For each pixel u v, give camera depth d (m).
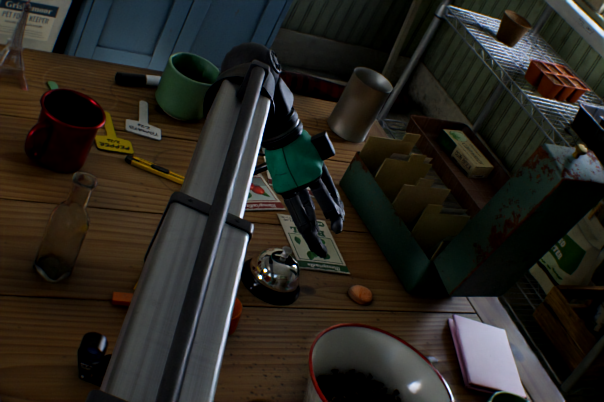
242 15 2.887
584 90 2.764
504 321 1.420
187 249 0.774
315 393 1.016
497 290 1.327
